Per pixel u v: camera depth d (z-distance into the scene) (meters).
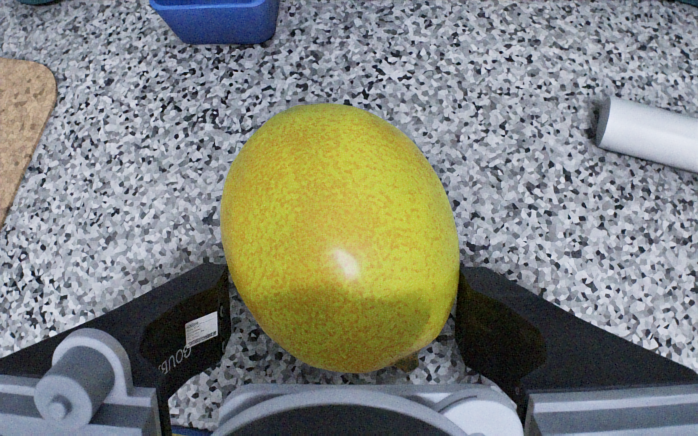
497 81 0.254
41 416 0.108
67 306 0.235
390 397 0.088
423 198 0.172
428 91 0.255
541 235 0.228
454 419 0.091
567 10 0.265
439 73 0.258
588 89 0.249
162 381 0.120
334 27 0.273
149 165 0.255
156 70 0.274
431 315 0.170
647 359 0.125
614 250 0.222
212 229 0.242
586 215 0.229
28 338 0.232
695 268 0.216
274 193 0.169
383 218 0.163
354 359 0.172
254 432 0.082
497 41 0.262
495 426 0.091
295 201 0.165
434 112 0.251
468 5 0.271
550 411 0.112
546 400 0.112
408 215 0.166
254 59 0.270
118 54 0.280
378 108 0.255
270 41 0.273
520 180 0.237
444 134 0.247
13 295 0.239
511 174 0.238
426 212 0.170
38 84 0.276
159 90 0.269
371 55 0.265
